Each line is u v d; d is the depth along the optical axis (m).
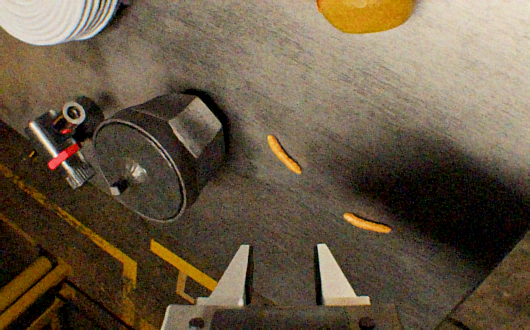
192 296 2.190
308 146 0.374
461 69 0.285
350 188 0.374
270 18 0.332
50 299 2.592
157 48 0.399
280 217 0.429
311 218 0.411
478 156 0.307
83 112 0.422
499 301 1.355
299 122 0.366
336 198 0.386
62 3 0.345
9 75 0.536
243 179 0.428
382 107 0.325
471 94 0.289
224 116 0.401
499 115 0.287
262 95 0.370
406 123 0.322
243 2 0.336
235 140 0.408
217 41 0.365
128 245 2.242
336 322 0.163
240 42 0.355
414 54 0.295
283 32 0.333
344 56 0.320
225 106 0.395
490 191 0.315
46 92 0.514
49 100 0.518
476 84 0.285
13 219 2.826
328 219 0.402
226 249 0.493
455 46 0.279
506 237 0.326
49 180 2.320
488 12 0.260
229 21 0.350
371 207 0.373
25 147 2.280
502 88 0.278
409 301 0.404
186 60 0.390
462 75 0.286
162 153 0.332
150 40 0.398
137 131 0.334
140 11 0.387
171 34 0.384
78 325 3.202
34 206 2.567
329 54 0.325
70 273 2.764
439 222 0.349
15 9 0.375
